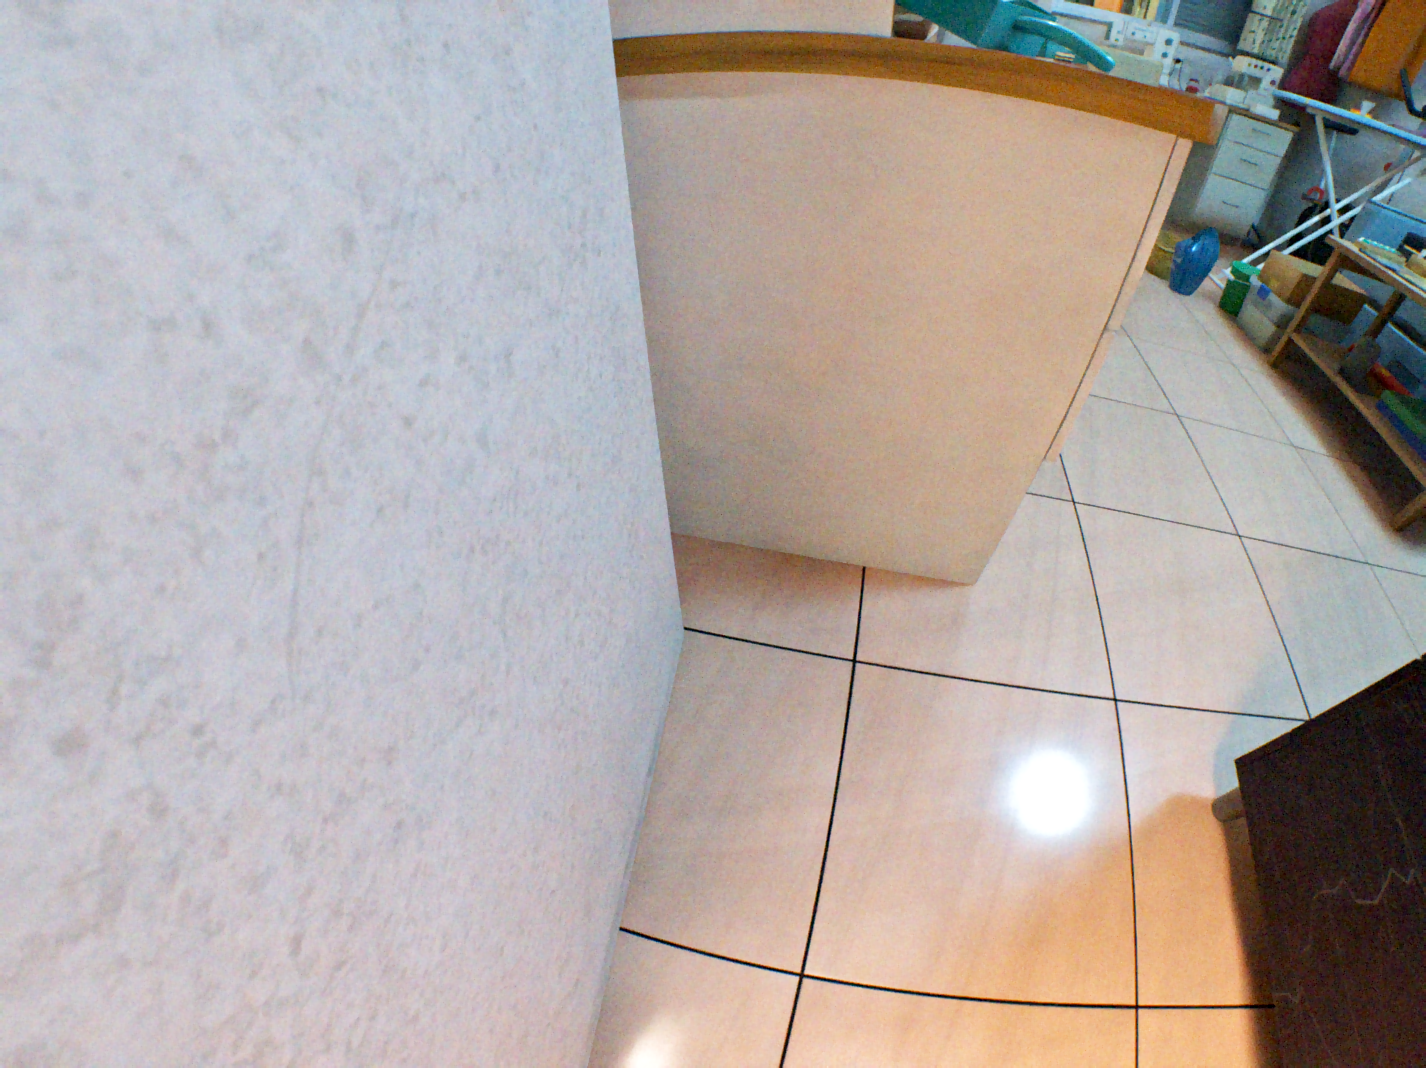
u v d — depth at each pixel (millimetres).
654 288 609
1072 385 543
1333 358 1120
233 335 96
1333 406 1185
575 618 345
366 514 151
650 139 476
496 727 245
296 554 123
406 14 118
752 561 904
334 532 137
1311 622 713
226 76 75
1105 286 450
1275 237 2302
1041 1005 437
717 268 570
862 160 443
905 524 786
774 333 614
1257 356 1376
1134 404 1174
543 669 299
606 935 480
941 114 390
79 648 66
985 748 663
